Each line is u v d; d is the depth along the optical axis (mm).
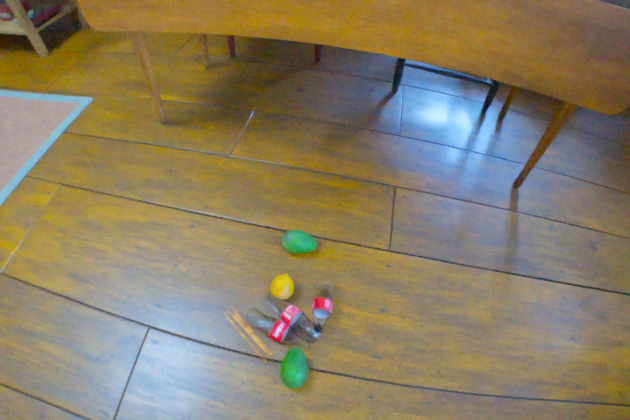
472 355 876
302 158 1249
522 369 855
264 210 1102
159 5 831
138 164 1180
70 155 1189
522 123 1517
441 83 1640
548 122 1556
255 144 1275
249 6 815
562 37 717
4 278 870
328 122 1382
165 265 960
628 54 699
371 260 1027
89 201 1068
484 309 957
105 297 882
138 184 1127
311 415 766
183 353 822
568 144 1469
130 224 1030
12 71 1548
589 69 758
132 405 729
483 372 849
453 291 985
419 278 1003
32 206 1034
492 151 1368
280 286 890
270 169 1207
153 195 1104
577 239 1136
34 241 956
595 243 1132
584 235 1150
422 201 1175
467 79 1411
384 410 784
